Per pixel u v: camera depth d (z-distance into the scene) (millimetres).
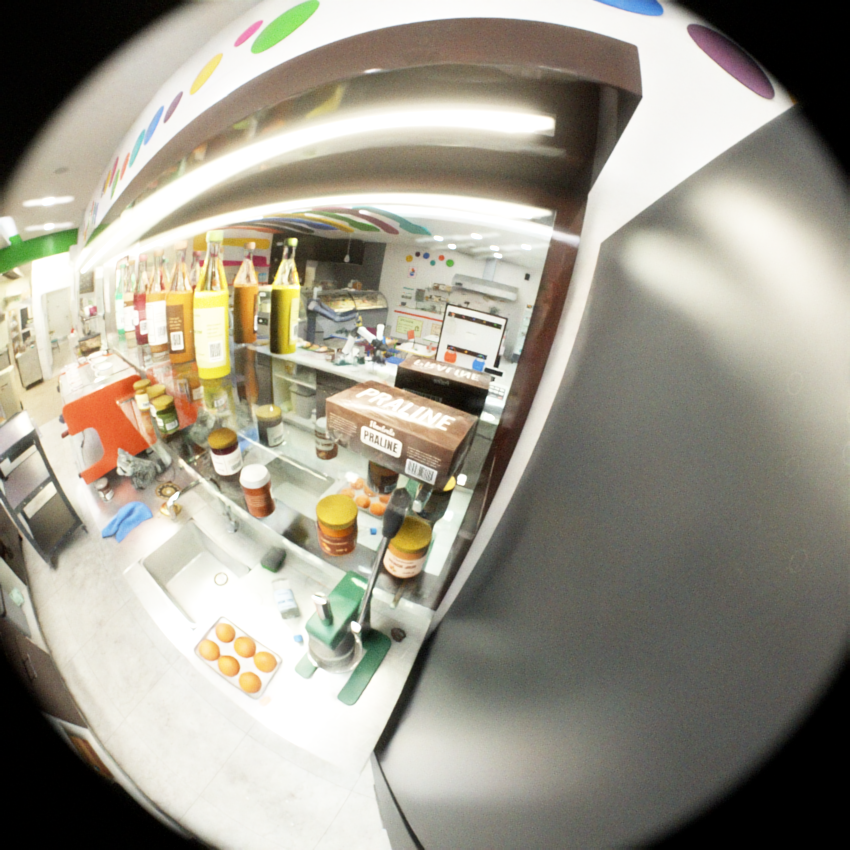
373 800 393
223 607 597
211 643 459
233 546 811
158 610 465
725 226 54
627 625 73
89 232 948
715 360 71
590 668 77
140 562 571
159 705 402
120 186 536
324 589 786
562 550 177
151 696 416
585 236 293
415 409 346
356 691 489
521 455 459
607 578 106
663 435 103
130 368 888
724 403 63
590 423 213
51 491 906
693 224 79
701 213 70
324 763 548
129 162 440
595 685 66
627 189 236
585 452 205
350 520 459
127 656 516
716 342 71
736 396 57
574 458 227
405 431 296
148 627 776
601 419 191
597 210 270
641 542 93
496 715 118
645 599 72
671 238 106
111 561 951
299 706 416
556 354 377
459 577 645
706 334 78
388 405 342
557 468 269
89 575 730
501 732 97
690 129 124
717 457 62
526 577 227
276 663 503
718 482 59
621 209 255
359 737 377
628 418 146
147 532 678
